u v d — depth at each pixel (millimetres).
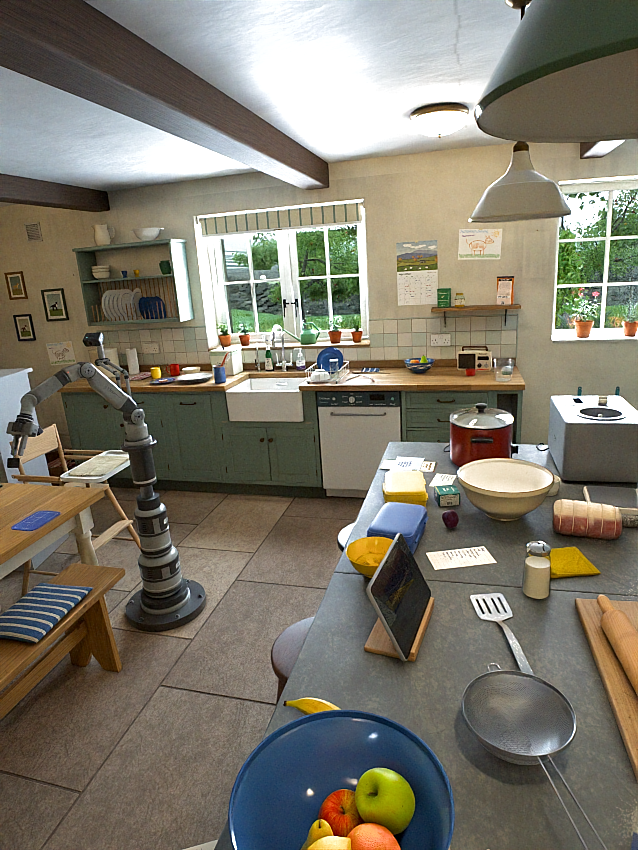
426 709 960
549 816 751
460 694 988
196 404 4080
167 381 4218
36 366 5092
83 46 1382
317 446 3915
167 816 1718
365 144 3357
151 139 2862
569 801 770
